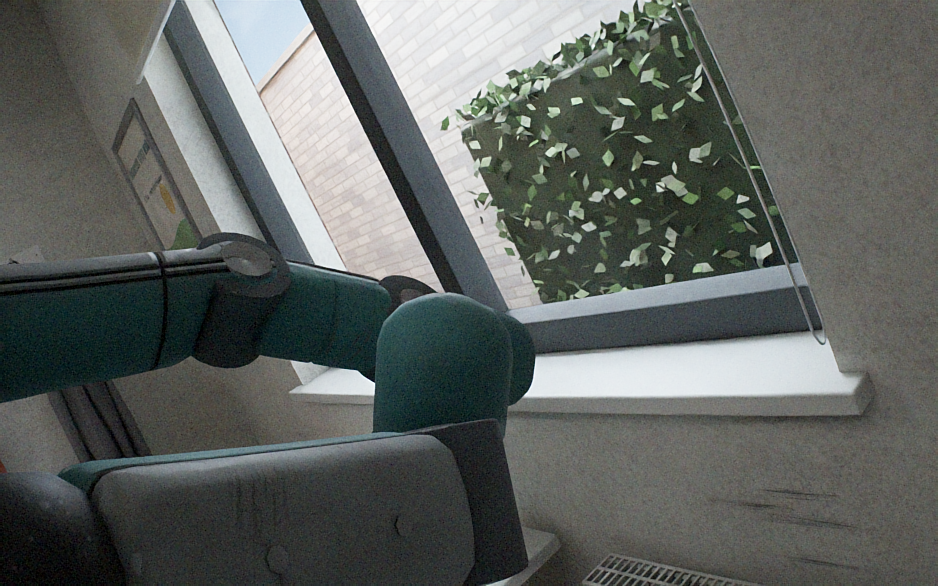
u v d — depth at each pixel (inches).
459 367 3.97
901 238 21.08
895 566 26.67
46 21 87.34
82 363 3.90
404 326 4.05
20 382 3.63
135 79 64.48
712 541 34.90
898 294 21.97
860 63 19.62
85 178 89.33
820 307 24.50
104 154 91.06
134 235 92.17
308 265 5.29
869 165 20.86
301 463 2.35
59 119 88.11
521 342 5.74
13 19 85.56
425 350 3.97
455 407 4.01
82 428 80.92
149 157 75.11
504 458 3.27
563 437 40.53
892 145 20.01
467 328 4.04
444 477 2.85
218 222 67.87
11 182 83.87
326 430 71.83
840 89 20.47
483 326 4.10
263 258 4.96
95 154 90.38
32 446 81.45
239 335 4.83
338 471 2.43
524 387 5.77
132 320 4.09
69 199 87.88
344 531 2.32
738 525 32.90
